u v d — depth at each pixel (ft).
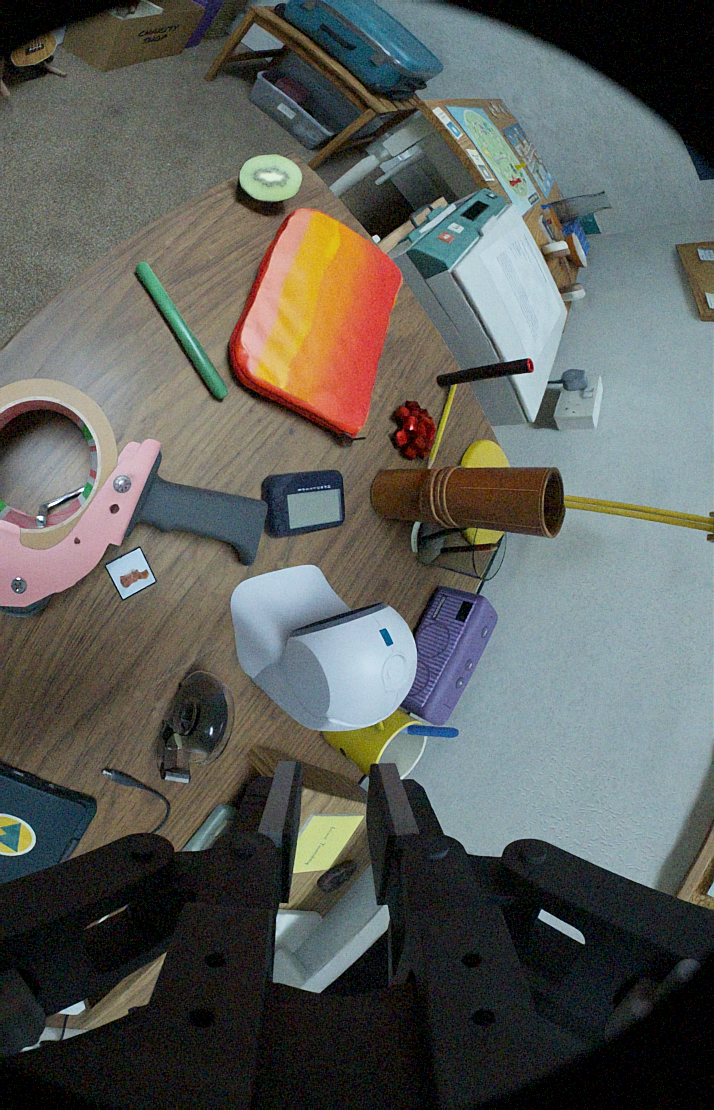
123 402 0.849
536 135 2.141
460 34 1.208
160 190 2.567
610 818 0.853
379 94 2.020
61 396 0.595
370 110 2.185
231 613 1.101
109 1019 0.678
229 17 1.523
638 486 1.450
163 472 0.935
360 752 1.160
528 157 2.037
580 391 1.916
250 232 0.913
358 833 1.110
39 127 1.650
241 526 0.940
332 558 1.264
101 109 1.880
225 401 0.988
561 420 1.970
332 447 1.196
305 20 1.231
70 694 0.881
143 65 1.792
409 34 1.344
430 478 1.066
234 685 1.143
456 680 1.337
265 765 1.118
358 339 1.043
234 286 0.931
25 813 0.769
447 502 1.031
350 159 3.544
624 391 1.761
